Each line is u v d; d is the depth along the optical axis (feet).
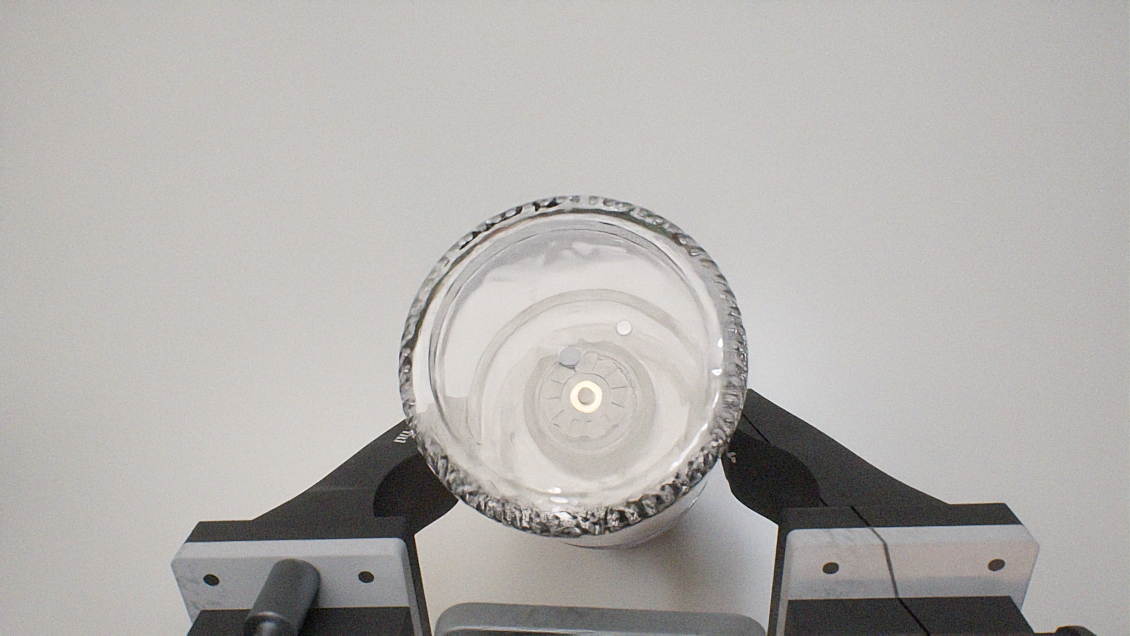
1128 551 0.936
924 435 1.008
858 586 0.439
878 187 1.129
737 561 0.986
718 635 0.380
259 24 1.373
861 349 1.055
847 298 1.081
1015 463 0.984
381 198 1.226
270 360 1.157
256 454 1.112
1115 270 1.048
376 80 1.302
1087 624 0.916
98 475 1.131
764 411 0.626
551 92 1.252
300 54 1.340
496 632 0.380
